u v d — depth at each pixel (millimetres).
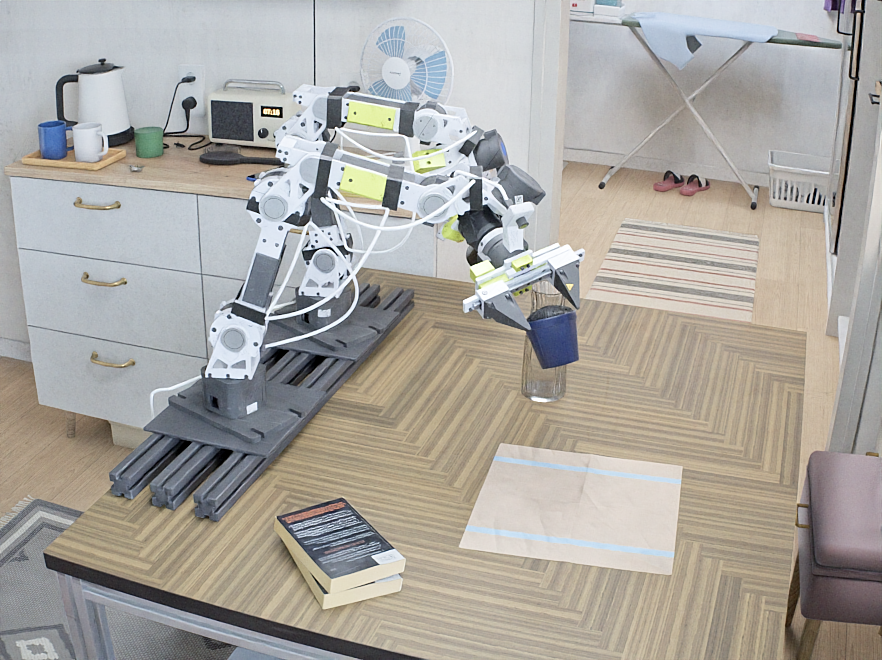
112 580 1454
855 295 2734
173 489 1590
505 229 1585
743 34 5075
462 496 1665
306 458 1756
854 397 2780
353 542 1473
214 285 2750
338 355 1999
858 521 2038
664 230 5065
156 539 1532
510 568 1497
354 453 1774
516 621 1390
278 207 1614
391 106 1911
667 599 1431
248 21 2928
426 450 1788
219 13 2945
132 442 3163
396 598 1431
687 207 5422
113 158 2821
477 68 2783
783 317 4173
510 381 2020
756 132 5739
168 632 2409
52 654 2301
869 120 3664
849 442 2832
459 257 2725
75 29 3109
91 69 2917
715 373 2063
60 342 2999
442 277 2610
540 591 1450
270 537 1551
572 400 1956
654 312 2327
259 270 1661
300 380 1996
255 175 2685
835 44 5080
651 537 1566
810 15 5392
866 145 3703
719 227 5153
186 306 2804
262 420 1750
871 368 2748
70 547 1499
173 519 1581
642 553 1529
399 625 1379
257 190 1615
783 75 5568
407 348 2140
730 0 5504
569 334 1546
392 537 1561
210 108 2917
